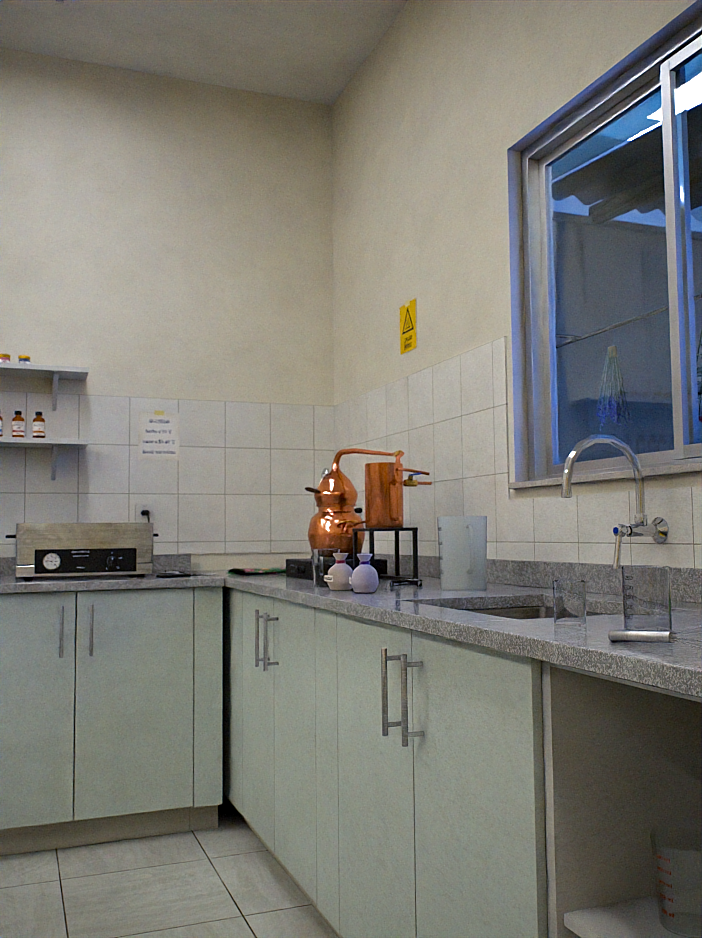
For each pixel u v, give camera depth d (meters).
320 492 2.933
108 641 2.908
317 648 2.195
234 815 3.196
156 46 3.518
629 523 2.013
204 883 2.576
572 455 1.840
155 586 2.945
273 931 2.261
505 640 1.299
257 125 3.879
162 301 3.672
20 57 3.535
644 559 1.963
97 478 3.522
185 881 2.592
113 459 3.550
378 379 3.441
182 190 3.737
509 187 2.551
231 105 3.842
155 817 2.989
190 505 3.648
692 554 1.824
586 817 1.282
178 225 3.720
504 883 1.349
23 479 3.421
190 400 3.679
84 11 3.278
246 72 3.722
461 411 2.782
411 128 3.188
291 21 3.355
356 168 3.704
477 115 2.728
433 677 1.588
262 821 2.648
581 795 1.282
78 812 2.837
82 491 3.498
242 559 3.717
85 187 3.592
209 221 3.770
